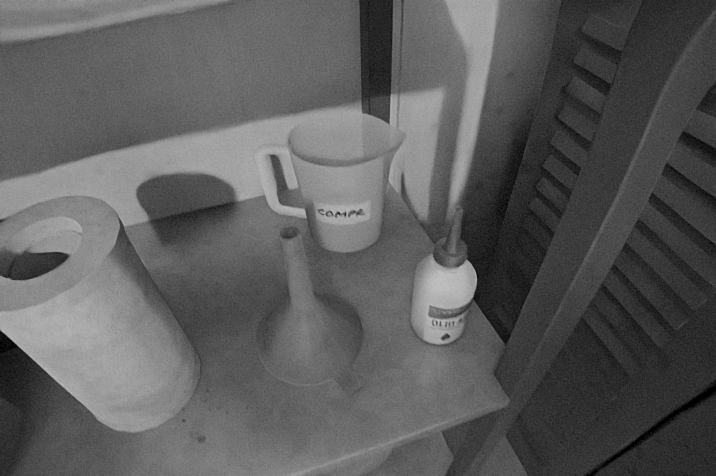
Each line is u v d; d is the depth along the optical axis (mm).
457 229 354
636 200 231
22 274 311
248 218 602
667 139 202
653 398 391
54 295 259
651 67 179
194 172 582
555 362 543
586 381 490
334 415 402
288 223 592
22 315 255
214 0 103
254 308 492
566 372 526
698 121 283
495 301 653
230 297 504
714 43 166
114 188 560
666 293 352
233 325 477
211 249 562
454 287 382
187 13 445
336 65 541
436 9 528
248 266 538
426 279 391
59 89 451
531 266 540
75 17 95
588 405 496
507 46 597
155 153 546
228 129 555
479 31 567
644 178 219
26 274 316
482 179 774
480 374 425
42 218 312
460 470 605
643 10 175
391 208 606
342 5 491
